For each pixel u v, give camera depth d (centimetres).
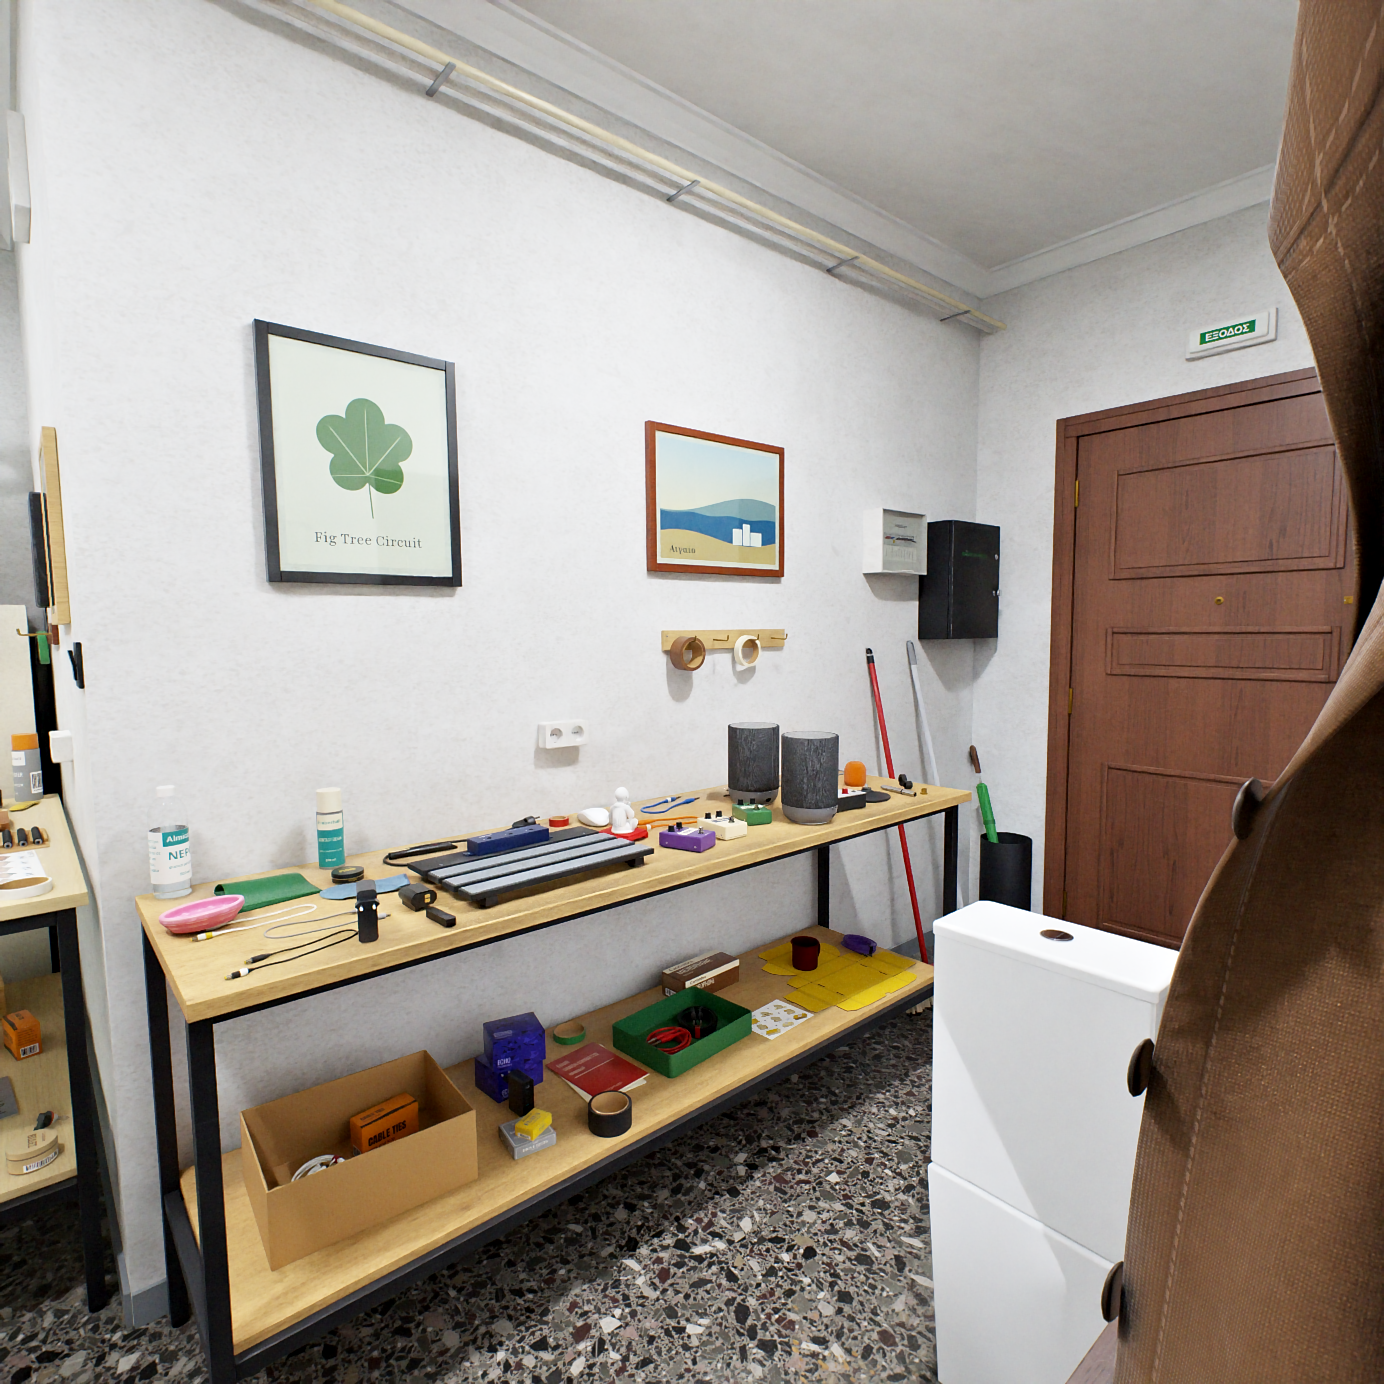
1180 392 279.3
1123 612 298.2
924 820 327.9
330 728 172.8
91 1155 156.2
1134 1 184.0
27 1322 156.3
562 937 215.1
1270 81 211.8
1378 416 22.1
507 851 164.9
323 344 165.4
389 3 172.0
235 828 161.8
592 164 207.4
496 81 176.5
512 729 201.7
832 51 198.9
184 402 152.0
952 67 205.1
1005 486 330.0
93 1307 157.8
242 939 128.1
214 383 155.0
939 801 224.0
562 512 207.5
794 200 255.5
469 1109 153.0
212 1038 111.5
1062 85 212.4
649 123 216.6
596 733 218.6
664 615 231.8
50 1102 178.9
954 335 321.9
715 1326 153.6
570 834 178.0
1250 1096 22.7
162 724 152.6
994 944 128.4
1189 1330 23.4
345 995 178.2
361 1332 153.2
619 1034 197.2
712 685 245.9
